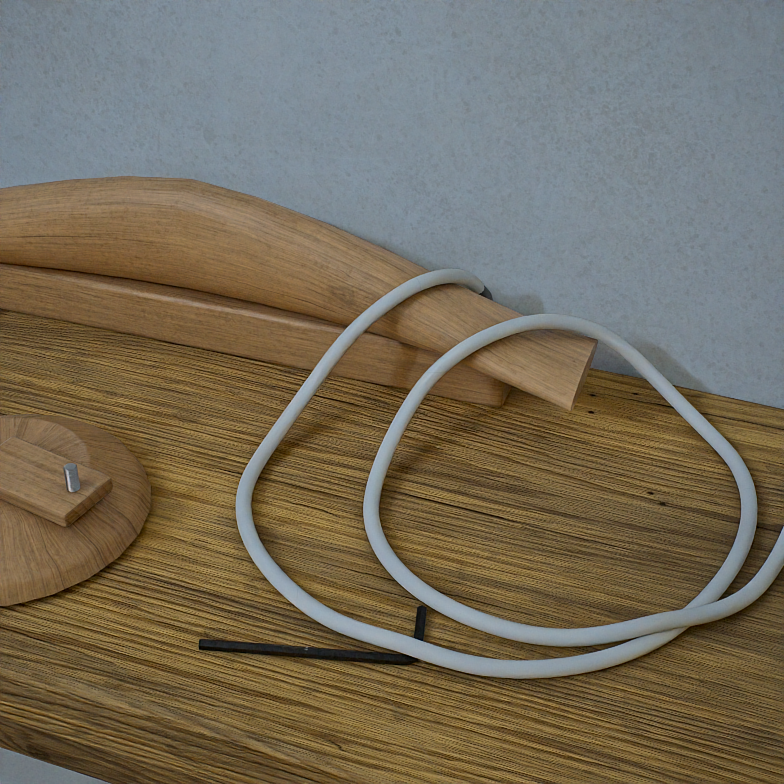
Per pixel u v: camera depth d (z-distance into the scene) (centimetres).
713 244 68.9
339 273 69.2
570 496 65.7
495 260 73.8
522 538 63.2
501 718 54.5
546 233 71.9
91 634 58.1
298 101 72.9
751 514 63.6
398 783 52.0
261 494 65.6
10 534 59.7
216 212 70.7
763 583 59.9
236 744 53.7
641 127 66.9
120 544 61.7
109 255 73.7
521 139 69.5
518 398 72.2
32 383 72.9
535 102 68.2
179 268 72.9
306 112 73.1
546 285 73.5
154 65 74.9
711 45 63.6
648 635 57.3
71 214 73.0
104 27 74.7
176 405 71.4
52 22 75.7
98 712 55.8
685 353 72.8
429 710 54.8
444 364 66.6
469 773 52.3
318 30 70.3
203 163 77.2
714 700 55.4
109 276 76.1
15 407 71.2
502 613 59.3
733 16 62.5
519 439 69.3
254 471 66.0
